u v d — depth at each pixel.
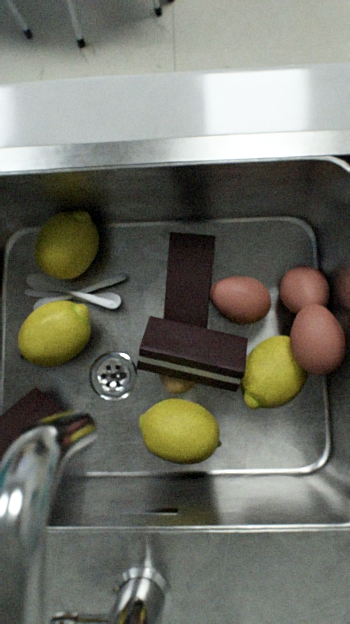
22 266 0.577
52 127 0.425
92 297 0.544
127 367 0.548
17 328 0.565
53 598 0.359
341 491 0.426
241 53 1.369
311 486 0.466
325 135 0.405
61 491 0.473
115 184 0.451
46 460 0.141
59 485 0.497
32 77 1.399
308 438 0.524
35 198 0.482
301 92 0.415
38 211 0.523
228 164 0.411
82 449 0.175
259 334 0.546
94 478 0.525
